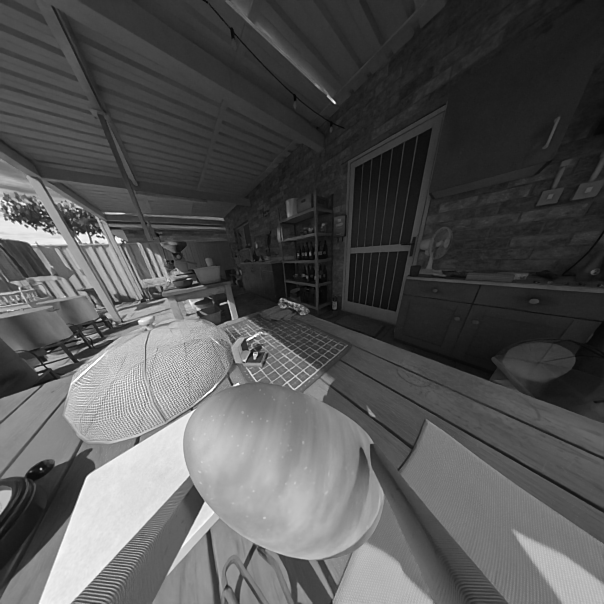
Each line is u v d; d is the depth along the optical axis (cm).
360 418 23.4
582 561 11.1
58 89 116.2
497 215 103.9
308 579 11.6
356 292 217.1
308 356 38.4
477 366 110.7
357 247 194.6
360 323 197.2
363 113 145.8
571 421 19.9
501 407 22.7
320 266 255.0
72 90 117.4
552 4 71.1
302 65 120.4
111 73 111.5
